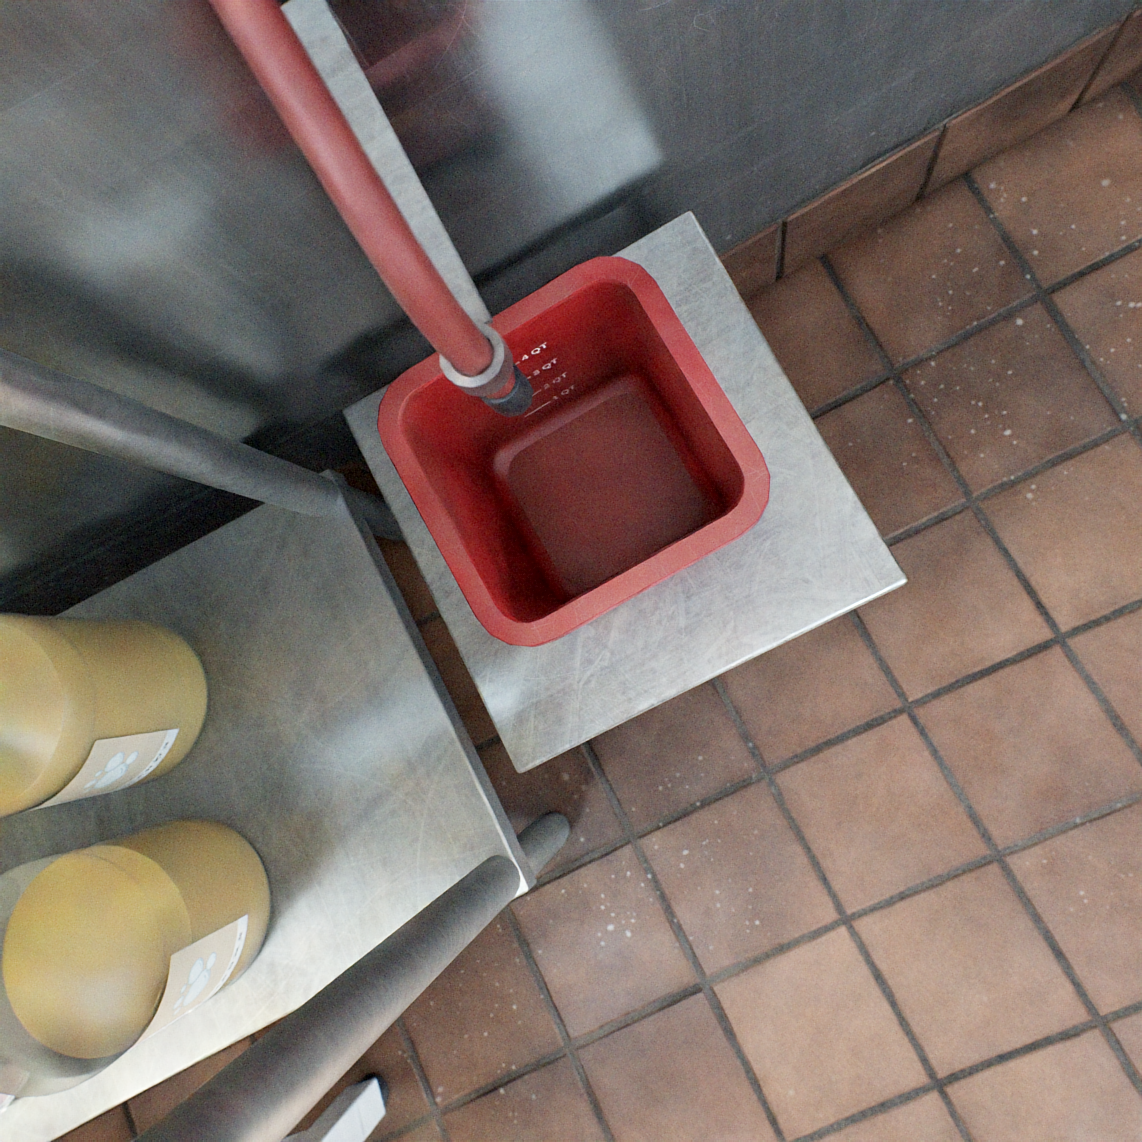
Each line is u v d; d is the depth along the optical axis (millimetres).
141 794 933
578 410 804
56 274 574
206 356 720
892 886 1032
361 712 900
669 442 788
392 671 899
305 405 866
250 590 934
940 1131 1004
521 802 1115
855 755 1051
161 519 956
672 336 629
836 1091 1024
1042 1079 992
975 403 1064
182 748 907
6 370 532
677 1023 1059
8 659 762
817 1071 1029
